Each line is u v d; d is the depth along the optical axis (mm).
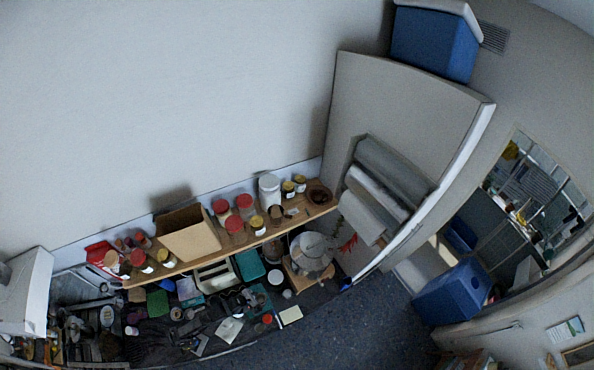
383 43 661
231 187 808
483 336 589
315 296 1029
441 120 361
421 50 485
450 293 1026
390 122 524
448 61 410
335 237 1054
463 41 344
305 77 633
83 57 215
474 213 1883
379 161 556
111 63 284
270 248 1151
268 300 1004
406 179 480
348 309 1619
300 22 474
